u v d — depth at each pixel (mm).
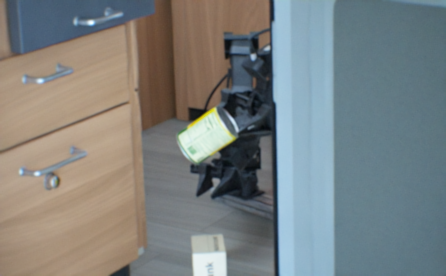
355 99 1298
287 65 1349
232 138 2354
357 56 1282
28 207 2154
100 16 2210
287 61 1348
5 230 2110
